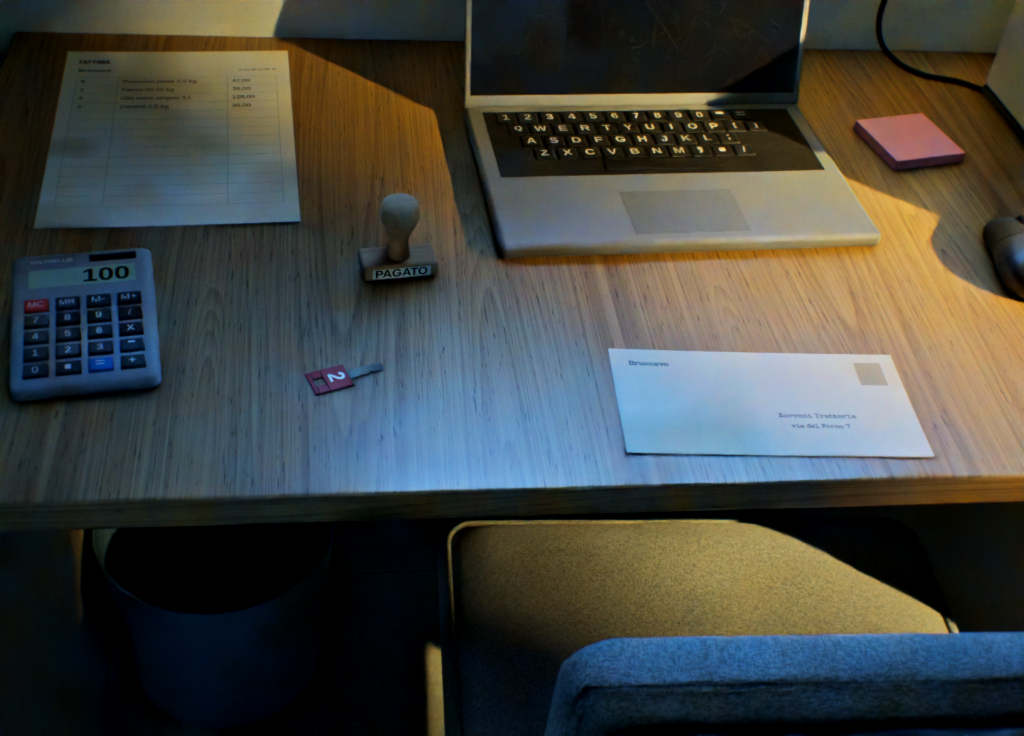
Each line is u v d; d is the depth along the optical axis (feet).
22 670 3.716
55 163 3.578
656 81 3.977
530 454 2.861
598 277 3.385
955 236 3.674
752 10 3.944
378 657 5.305
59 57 4.037
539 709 3.391
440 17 4.291
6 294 3.135
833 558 3.911
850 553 3.934
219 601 5.450
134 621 4.584
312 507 2.739
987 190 3.881
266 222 3.444
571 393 3.027
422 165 3.731
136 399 2.892
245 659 4.672
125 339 2.963
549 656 3.511
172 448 2.786
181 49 4.141
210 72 4.037
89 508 2.665
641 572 3.772
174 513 2.703
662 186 3.653
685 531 3.927
